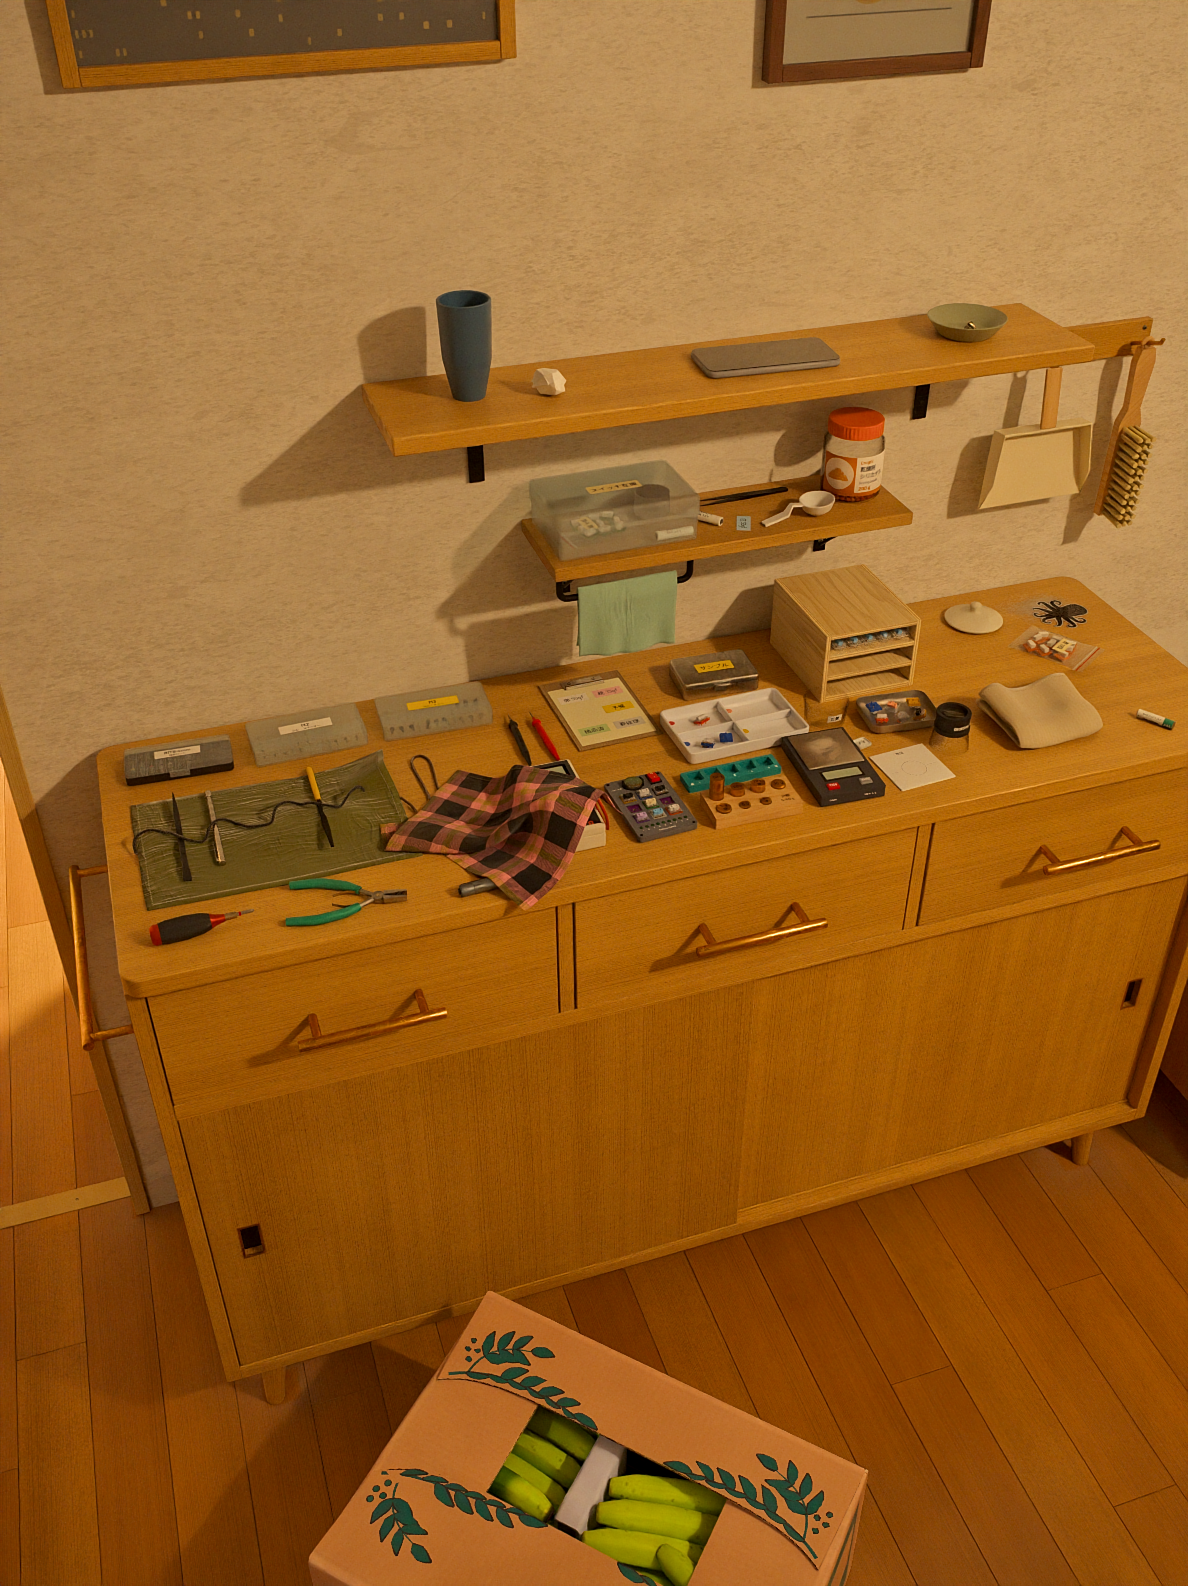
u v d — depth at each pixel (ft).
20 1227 7.030
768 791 5.303
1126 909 6.179
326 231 4.857
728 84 5.008
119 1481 6.024
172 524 5.247
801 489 5.877
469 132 4.827
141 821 5.247
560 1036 5.417
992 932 5.981
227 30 4.416
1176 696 5.889
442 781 5.444
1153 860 5.924
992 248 5.678
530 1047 5.399
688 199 5.187
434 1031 5.171
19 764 5.552
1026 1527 5.858
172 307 4.835
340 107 4.661
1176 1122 7.521
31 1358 6.473
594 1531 5.140
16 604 5.228
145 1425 6.219
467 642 5.912
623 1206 6.111
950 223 5.562
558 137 4.926
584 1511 5.235
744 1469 5.276
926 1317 6.620
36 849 5.780
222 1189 5.299
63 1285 6.771
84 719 5.563
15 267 4.619
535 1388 5.538
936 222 5.541
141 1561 5.764
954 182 5.474
